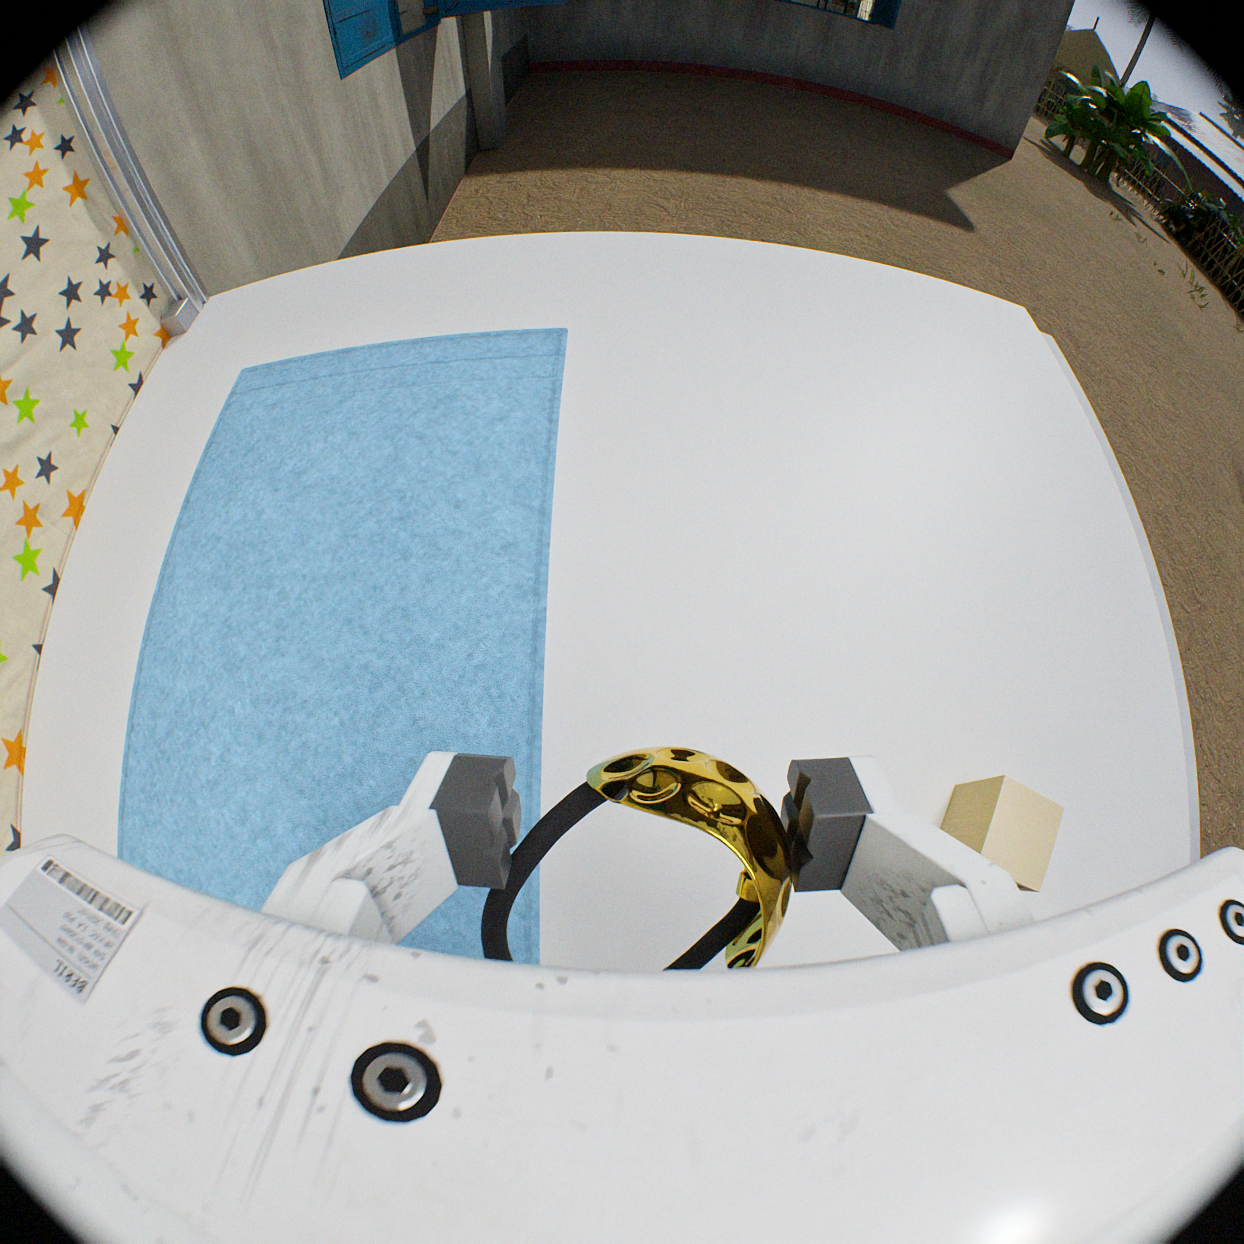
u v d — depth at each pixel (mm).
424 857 77
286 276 541
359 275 529
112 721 347
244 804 333
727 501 422
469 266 527
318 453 433
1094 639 393
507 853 88
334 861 65
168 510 417
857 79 2827
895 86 2786
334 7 613
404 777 346
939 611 397
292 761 346
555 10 2387
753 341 487
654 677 375
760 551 409
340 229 1181
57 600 384
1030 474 452
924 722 368
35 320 265
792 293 520
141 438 452
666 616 390
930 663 383
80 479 408
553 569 400
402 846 73
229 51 416
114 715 349
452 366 466
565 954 314
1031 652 388
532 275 518
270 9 421
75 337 339
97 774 330
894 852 70
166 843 316
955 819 327
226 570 394
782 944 317
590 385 460
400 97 1227
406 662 372
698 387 462
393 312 500
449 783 84
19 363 263
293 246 982
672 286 514
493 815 81
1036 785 351
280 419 448
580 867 333
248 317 514
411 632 380
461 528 408
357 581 392
